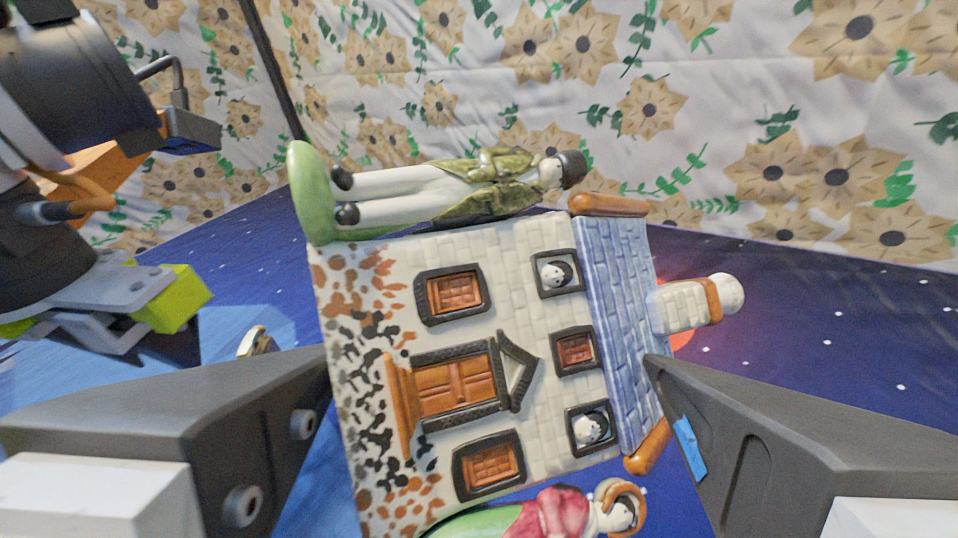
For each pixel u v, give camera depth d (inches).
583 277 3.89
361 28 23.77
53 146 6.80
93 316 7.42
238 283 21.17
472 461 3.54
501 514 3.52
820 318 13.92
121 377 16.24
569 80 18.83
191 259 24.27
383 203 3.47
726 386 3.01
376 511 3.23
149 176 25.48
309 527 10.43
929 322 13.12
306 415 2.94
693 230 19.56
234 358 16.30
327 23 25.00
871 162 14.45
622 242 4.55
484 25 19.56
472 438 3.56
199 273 22.66
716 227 18.95
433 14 20.71
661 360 3.87
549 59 18.78
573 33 17.56
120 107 7.21
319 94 29.31
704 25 14.89
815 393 11.62
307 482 11.47
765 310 14.59
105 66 6.81
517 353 3.63
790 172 16.04
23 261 7.02
